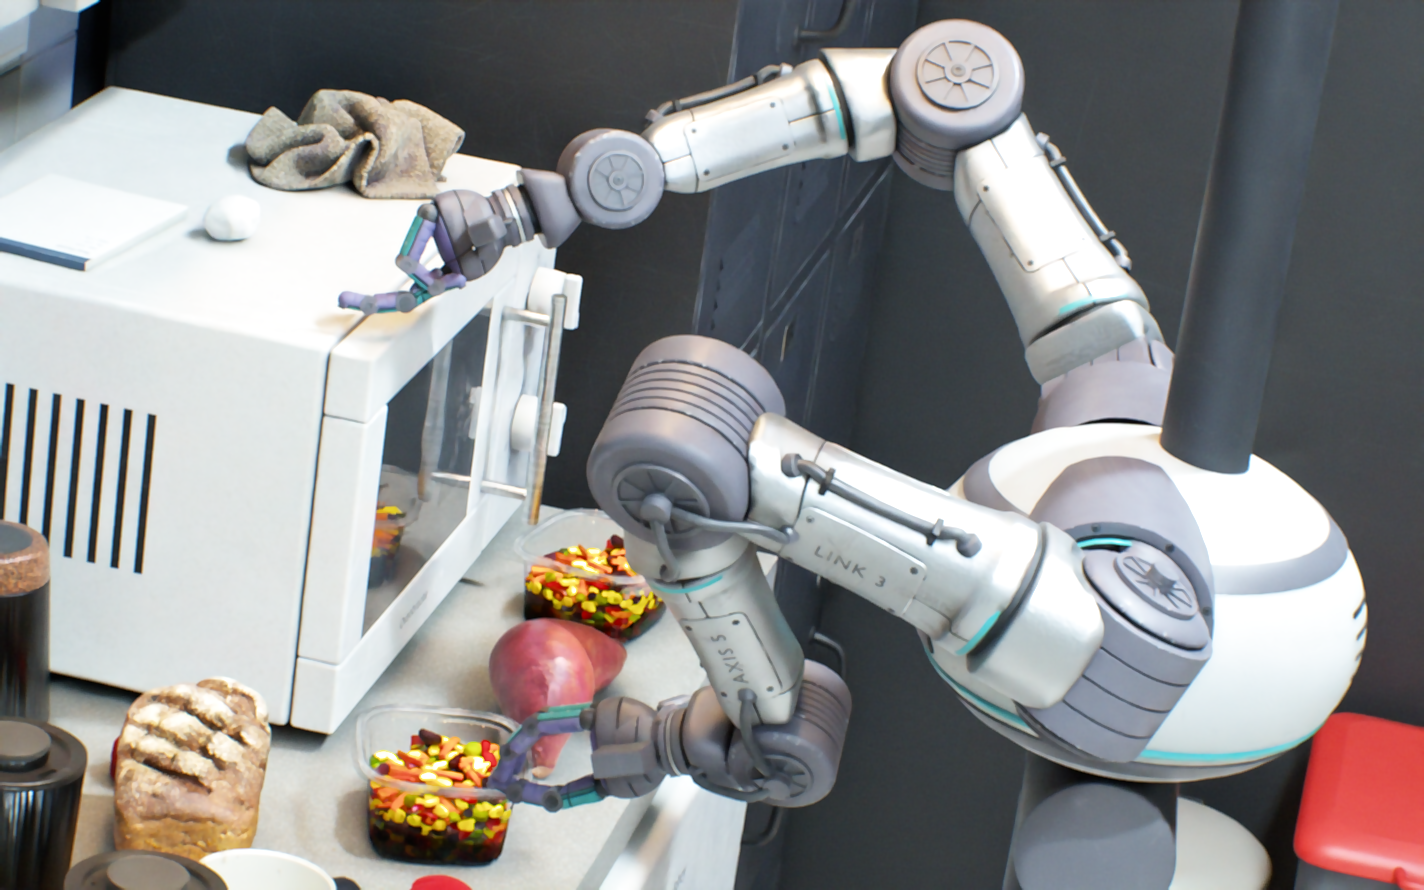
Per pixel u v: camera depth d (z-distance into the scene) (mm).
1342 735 3752
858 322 3755
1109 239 2301
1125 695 1882
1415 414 3746
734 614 1970
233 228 2449
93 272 2374
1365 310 3725
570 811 2365
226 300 2358
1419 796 3633
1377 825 3557
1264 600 1999
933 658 2087
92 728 2380
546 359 2612
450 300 2458
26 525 2389
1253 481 2057
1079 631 1870
